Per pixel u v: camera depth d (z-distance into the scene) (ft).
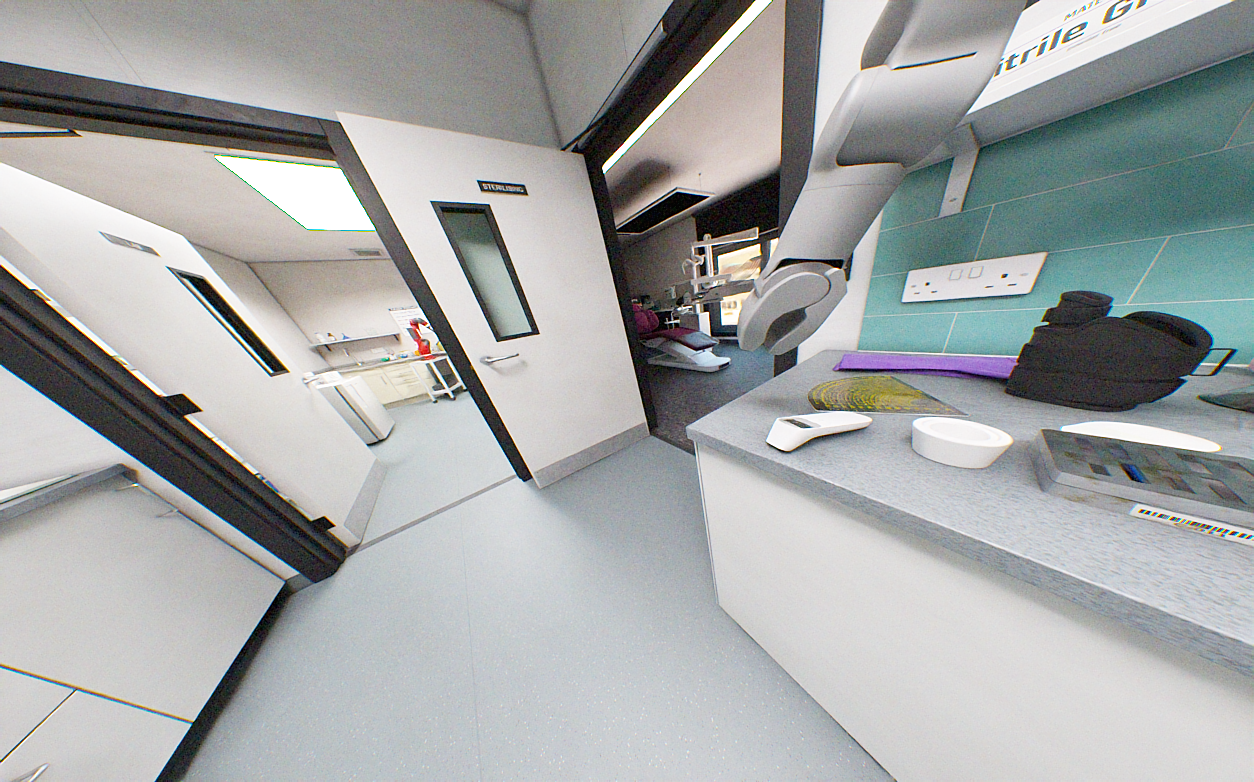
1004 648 0.704
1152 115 1.017
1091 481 0.613
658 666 2.087
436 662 2.344
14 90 1.799
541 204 3.404
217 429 2.901
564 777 1.654
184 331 3.077
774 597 1.488
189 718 2.005
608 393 4.792
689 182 8.891
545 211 3.451
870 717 1.283
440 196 2.838
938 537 0.660
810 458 0.953
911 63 0.486
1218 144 0.959
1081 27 0.843
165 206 5.767
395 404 11.799
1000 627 0.690
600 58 2.752
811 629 1.346
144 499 2.399
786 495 1.077
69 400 2.143
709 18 2.041
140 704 1.844
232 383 3.314
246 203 6.125
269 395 3.813
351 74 2.611
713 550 1.840
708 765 1.614
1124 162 1.088
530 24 3.297
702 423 1.339
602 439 4.988
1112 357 0.882
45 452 2.153
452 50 2.984
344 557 3.672
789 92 1.753
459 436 7.389
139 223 3.318
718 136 6.517
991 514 0.649
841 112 0.544
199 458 2.668
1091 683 0.599
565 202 3.561
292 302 10.389
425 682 2.220
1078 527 0.589
